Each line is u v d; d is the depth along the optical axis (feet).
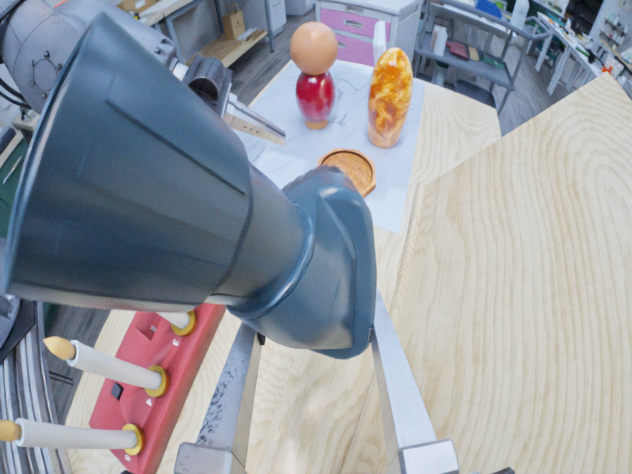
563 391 0.365
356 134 1.598
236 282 0.177
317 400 0.925
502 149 0.894
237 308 0.240
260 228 0.177
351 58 3.924
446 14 4.865
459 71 7.679
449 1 3.513
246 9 7.808
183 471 0.197
